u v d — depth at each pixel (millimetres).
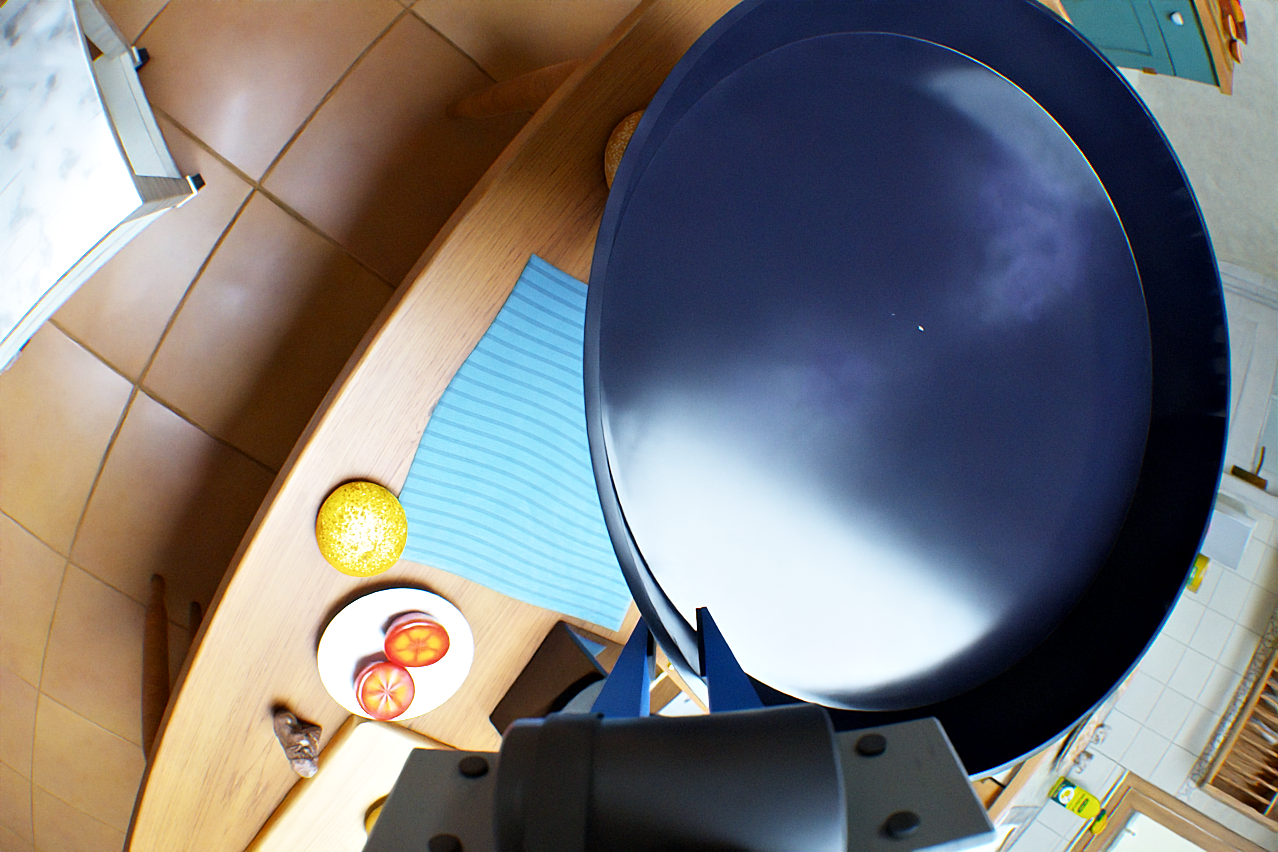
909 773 117
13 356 698
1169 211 297
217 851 517
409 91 1107
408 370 512
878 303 291
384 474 526
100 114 355
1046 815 1784
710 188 270
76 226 375
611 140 525
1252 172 1693
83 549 989
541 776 104
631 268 265
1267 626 1510
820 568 293
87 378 931
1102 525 339
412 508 545
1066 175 319
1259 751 1291
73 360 904
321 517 490
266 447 1168
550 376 575
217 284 1034
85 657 1020
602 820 100
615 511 209
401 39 1062
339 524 485
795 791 100
